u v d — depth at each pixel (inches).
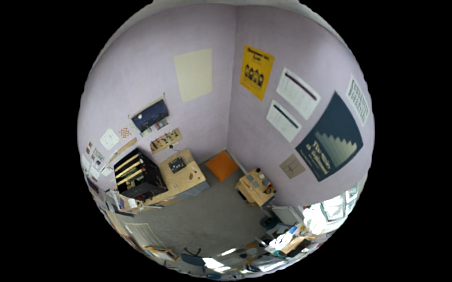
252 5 10.66
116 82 14.02
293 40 13.33
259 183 51.33
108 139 20.69
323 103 16.02
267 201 47.87
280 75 23.66
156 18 7.41
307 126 23.20
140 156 33.22
